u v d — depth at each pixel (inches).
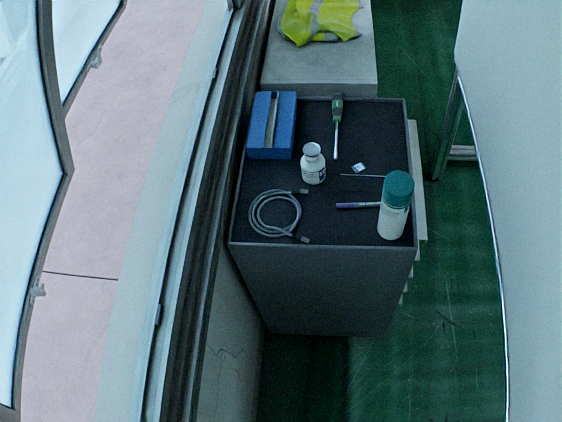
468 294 70.41
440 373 64.28
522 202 36.40
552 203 29.98
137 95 75.02
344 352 67.70
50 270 58.47
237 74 51.76
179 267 37.24
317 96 57.99
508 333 38.13
